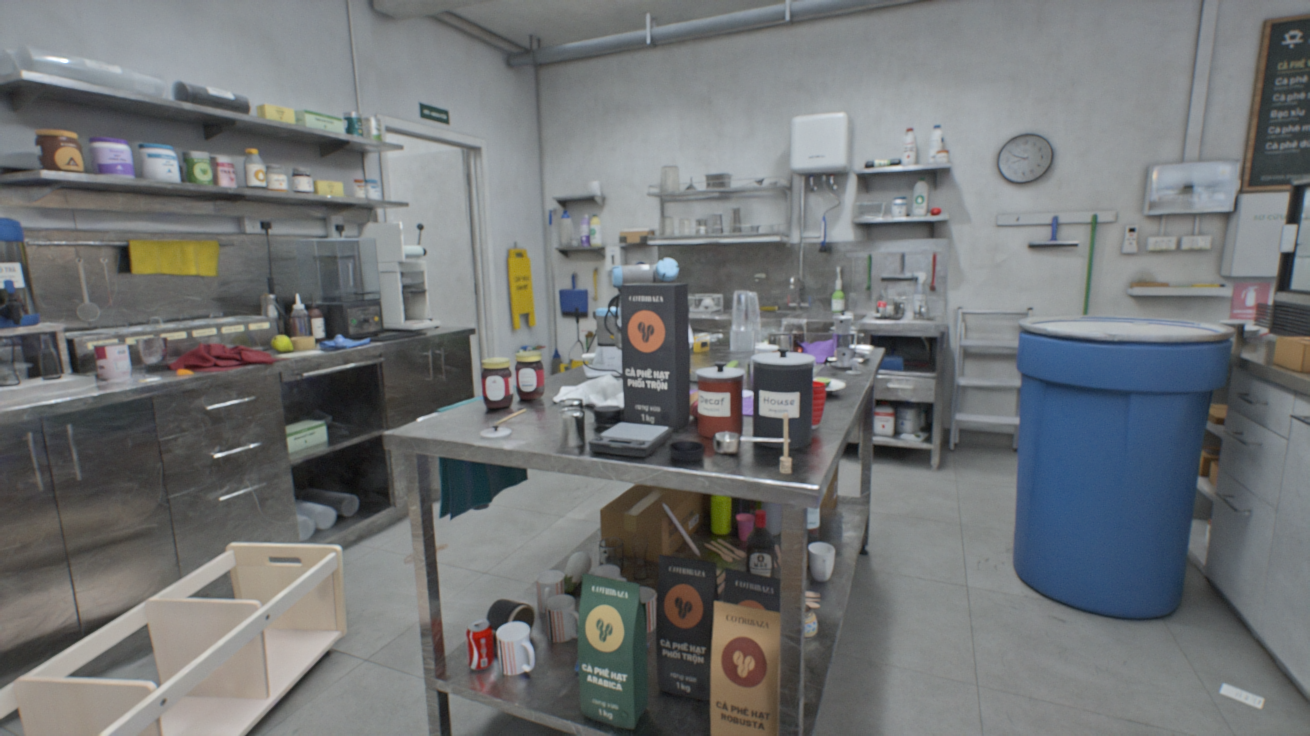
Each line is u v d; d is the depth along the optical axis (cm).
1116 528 211.8
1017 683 186.9
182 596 186.4
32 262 222.5
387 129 367.3
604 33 441.0
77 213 230.9
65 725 142.7
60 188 228.9
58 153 210.6
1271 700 178.6
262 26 293.1
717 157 445.5
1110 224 361.6
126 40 245.1
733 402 135.0
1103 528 213.6
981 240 388.6
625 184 477.0
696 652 145.9
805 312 427.2
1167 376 196.9
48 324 204.5
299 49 310.3
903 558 263.0
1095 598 218.2
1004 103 372.2
